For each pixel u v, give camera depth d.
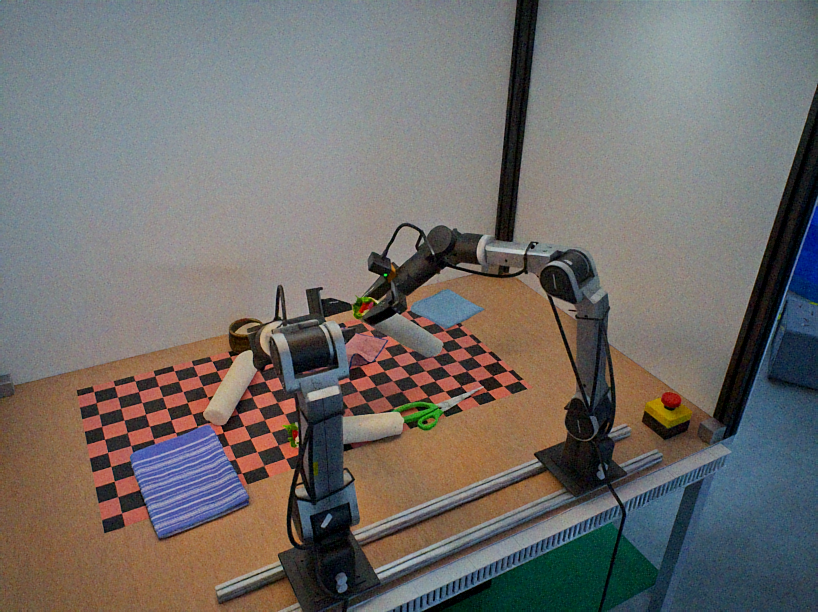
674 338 1.558
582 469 1.288
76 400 1.511
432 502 1.250
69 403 1.502
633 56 1.482
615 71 1.537
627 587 1.720
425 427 1.446
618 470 1.324
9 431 1.419
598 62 1.576
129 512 1.238
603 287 1.731
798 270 3.521
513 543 1.202
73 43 1.305
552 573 1.751
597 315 1.158
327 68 1.566
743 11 1.237
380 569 1.121
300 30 1.498
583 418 1.233
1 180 1.352
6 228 1.395
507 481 1.316
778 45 1.194
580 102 1.657
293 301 1.810
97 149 1.410
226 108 1.498
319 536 1.033
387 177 1.776
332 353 0.929
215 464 1.331
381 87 1.652
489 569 1.174
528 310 1.897
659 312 1.581
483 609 1.657
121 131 1.417
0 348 1.499
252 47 1.466
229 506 1.236
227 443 1.401
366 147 1.707
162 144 1.468
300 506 1.002
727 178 1.344
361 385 1.581
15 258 1.430
